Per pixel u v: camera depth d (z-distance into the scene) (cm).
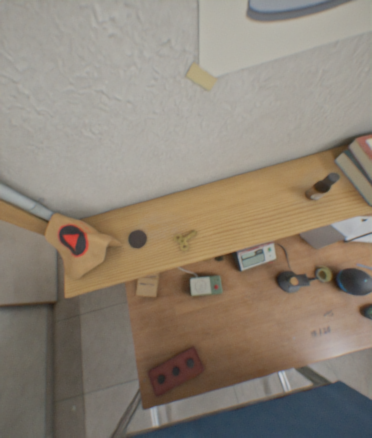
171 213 48.7
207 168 45.0
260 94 30.2
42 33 18.0
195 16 19.7
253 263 84.3
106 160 34.6
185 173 44.5
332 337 75.3
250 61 25.1
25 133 26.3
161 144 34.5
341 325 76.4
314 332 76.5
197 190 50.4
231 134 36.7
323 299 80.4
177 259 44.1
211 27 20.8
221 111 31.3
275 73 27.6
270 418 60.1
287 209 45.9
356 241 87.7
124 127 29.4
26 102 22.9
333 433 49.7
